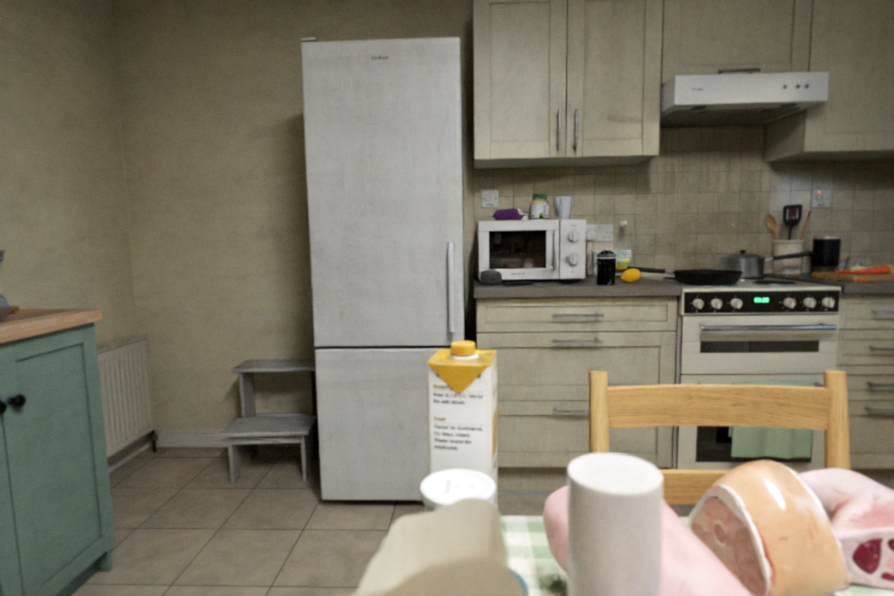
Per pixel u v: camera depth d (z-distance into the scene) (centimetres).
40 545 147.6
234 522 207.1
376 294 204.2
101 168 252.5
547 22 222.4
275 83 260.7
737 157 254.5
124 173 269.2
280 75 260.2
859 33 217.7
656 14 219.4
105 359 235.7
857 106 221.1
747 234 258.6
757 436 200.8
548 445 217.3
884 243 256.3
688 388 80.1
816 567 47.4
